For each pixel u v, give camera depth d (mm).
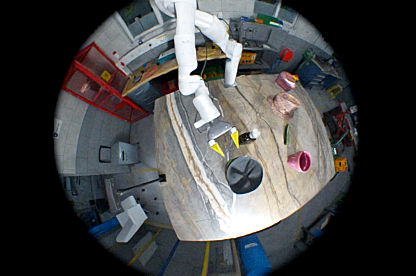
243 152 479
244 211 379
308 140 414
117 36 374
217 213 398
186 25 112
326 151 343
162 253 811
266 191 393
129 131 1742
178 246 904
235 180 347
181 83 258
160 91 1257
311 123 438
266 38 803
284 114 478
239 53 344
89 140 684
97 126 870
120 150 1058
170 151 537
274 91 558
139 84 864
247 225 343
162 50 923
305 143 415
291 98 411
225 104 574
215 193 437
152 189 1329
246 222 351
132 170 1483
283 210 324
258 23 454
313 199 756
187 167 497
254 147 476
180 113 601
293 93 532
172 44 879
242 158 370
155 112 642
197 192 450
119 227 599
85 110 610
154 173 1410
